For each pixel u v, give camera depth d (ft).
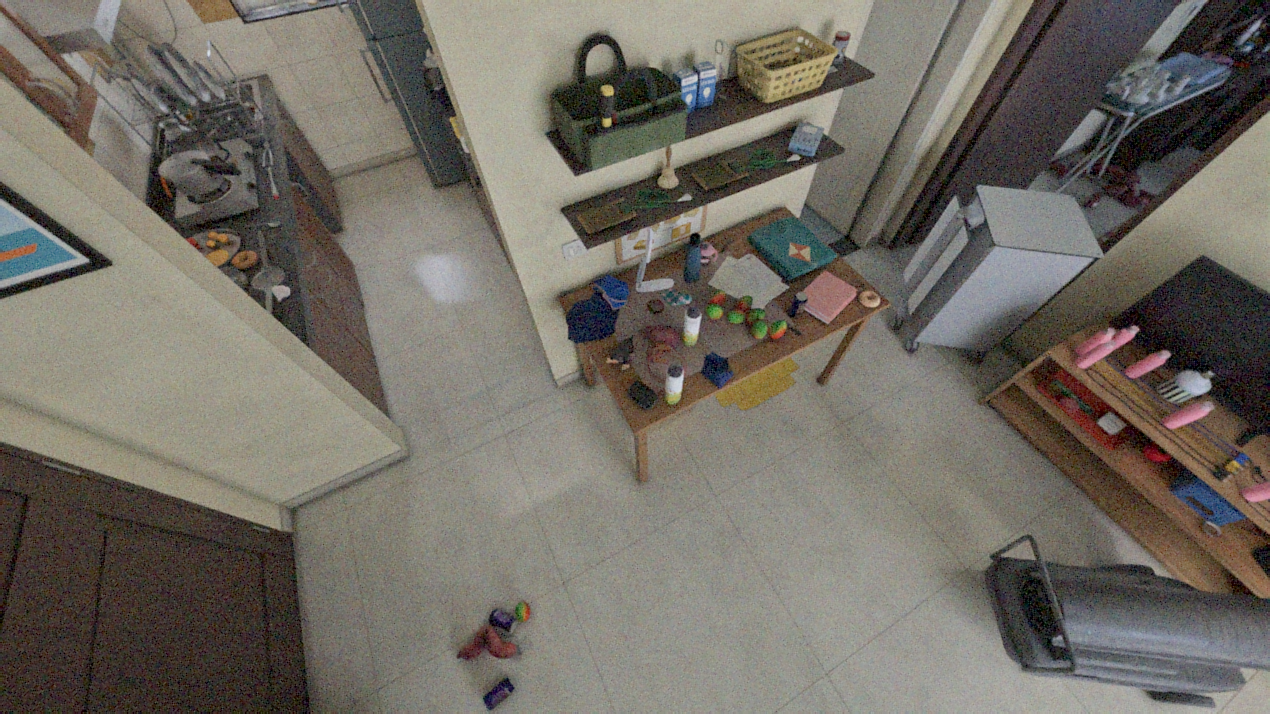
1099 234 10.847
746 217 7.614
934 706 6.007
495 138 4.602
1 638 3.468
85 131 5.089
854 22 5.683
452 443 8.121
